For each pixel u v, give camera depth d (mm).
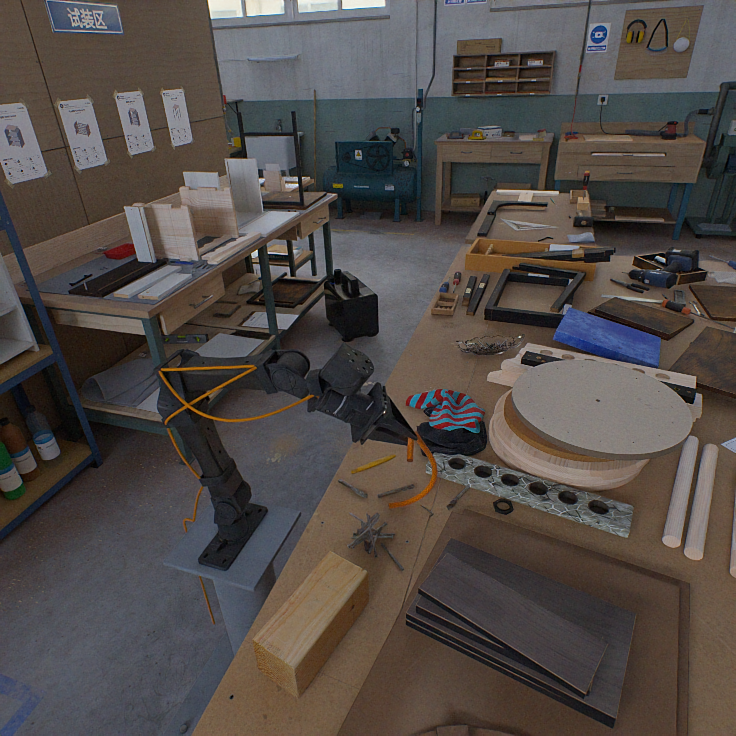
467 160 5320
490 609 853
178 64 3132
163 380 970
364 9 5519
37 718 1517
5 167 2225
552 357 1557
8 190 2251
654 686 813
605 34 4921
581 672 762
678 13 4678
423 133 5847
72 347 2672
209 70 3410
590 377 1363
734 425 1397
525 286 2274
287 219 2996
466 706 799
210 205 2708
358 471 1294
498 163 5760
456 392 1511
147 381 2665
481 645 849
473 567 978
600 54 5010
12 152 2245
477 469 1260
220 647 1667
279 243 5380
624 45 4906
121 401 2519
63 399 2540
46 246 2422
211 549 1179
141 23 2824
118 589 1882
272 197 3481
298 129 6258
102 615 1795
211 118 3523
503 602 863
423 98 5240
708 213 5292
